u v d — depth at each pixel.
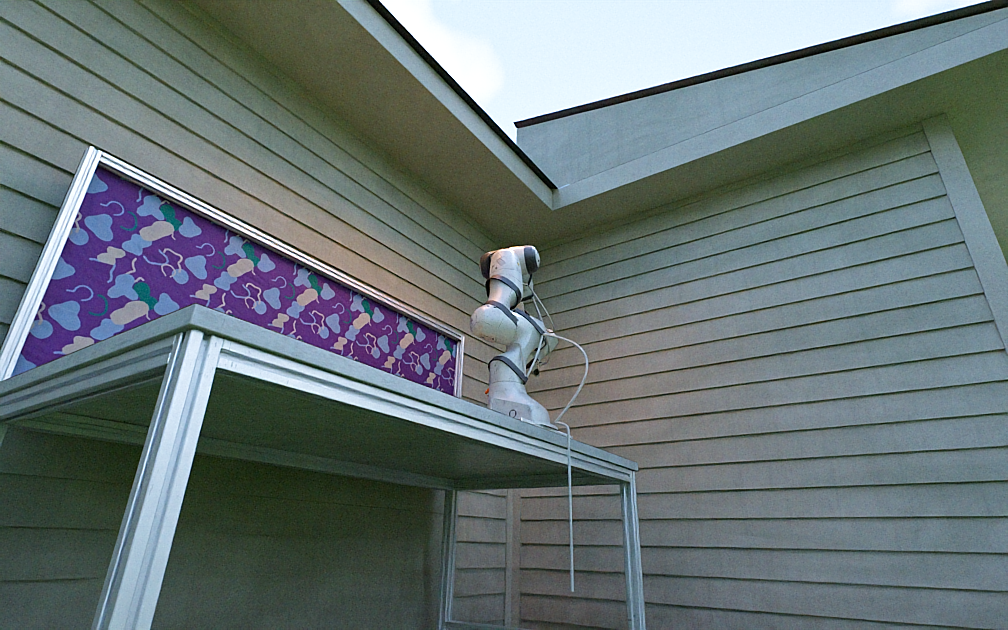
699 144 2.660
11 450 1.272
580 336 3.013
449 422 1.154
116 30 1.685
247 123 2.010
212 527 1.604
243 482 1.712
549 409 2.967
